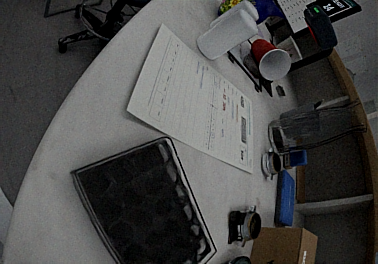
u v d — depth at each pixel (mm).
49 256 81
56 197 99
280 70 378
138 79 163
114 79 154
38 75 781
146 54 187
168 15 233
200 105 226
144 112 162
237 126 271
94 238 108
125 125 152
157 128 170
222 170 225
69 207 103
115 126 145
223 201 212
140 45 184
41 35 807
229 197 222
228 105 270
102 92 143
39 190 92
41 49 804
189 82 223
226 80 287
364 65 1292
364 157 326
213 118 237
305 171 537
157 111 174
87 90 134
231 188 229
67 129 117
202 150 208
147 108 165
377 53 1093
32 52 761
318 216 425
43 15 818
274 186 325
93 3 1085
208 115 232
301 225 423
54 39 870
